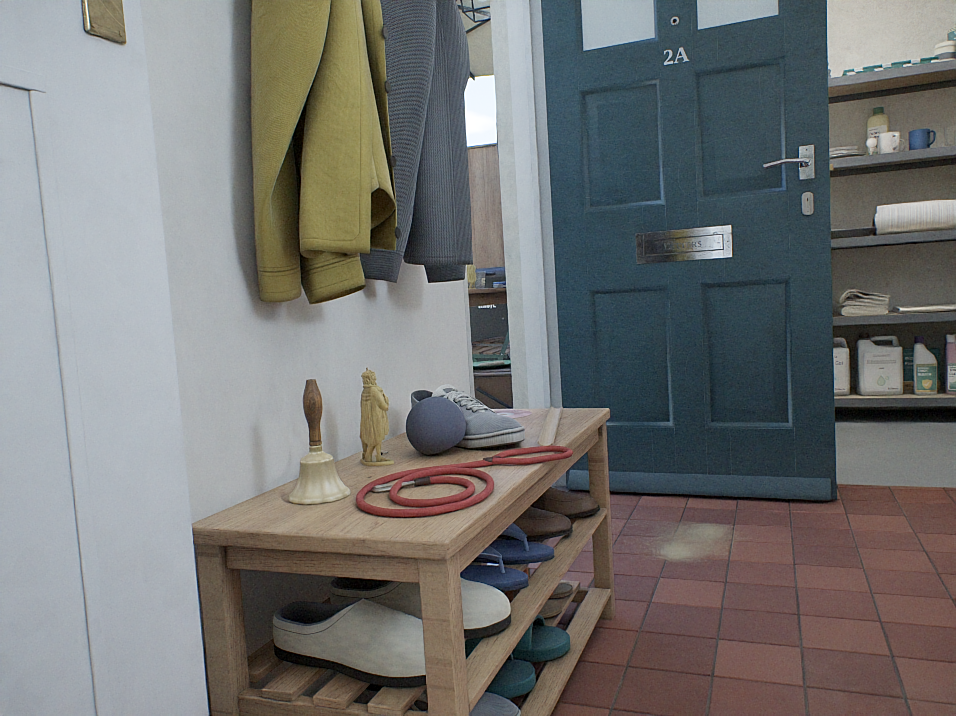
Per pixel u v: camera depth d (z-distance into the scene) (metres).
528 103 2.691
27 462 0.596
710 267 2.485
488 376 3.494
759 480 2.487
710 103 2.442
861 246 3.907
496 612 1.064
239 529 0.923
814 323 2.387
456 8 1.471
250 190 1.125
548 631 1.413
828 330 2.374
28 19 0.607
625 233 2.576
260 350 1.136
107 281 0.668
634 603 1.744
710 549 2.061
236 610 0.975
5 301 0.583
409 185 1.371
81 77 0.650
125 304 0.685
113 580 0.667
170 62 0.983
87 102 0.654
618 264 2.595
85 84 0.653
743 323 2.469
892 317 3.545
